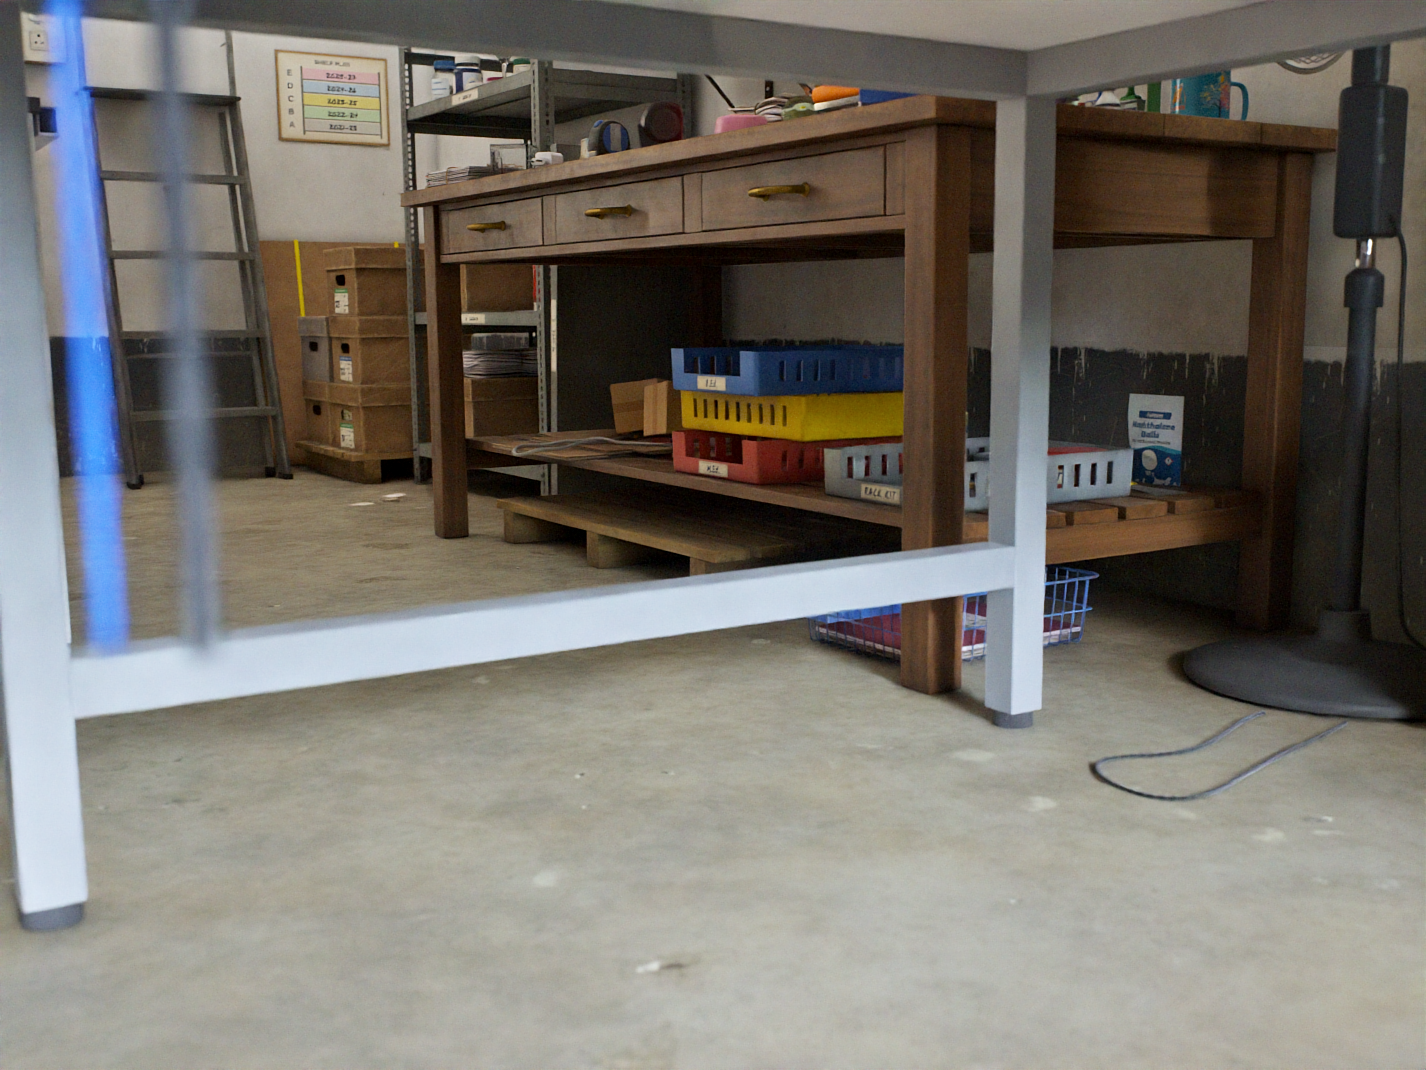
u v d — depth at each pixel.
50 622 1.209
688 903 1.288
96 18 1.211
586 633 1.475
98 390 0.294
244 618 2.498
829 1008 1.093
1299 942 1.201
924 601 1.960
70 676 1.224
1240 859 1.382
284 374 4.911
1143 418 2.437
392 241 5.149
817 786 1.601
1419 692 1.865
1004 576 1.766
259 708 1.931
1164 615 2.473
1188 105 2.278
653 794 1.578
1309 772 1.637
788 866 1.372
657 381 3.131
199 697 1.280
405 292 4.422
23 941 1.219
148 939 1.221
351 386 4.421
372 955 1.188
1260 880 1.331
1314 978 1.137
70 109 0.285
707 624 1.550
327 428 4.665
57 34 0.283
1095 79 1.604
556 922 1.250
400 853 1.411
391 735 1.804
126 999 1.115
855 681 2.050
